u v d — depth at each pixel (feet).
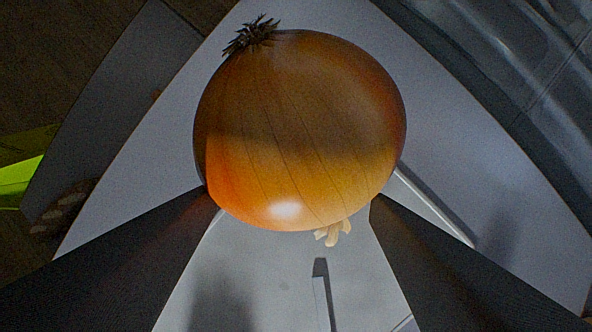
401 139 0.338
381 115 0.308
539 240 1.111
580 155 1.958
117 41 2.008
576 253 1.098
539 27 1.648
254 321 1.250
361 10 1.100
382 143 0.310
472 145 1.107
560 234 1.099
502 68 2.051
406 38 1.095
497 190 1.113
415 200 1.143
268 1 1.128
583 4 1.620
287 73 0.293
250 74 0.302
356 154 0.297
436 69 1.095
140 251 0.198
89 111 2.069
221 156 0.310
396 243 0.303
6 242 5.330
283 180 0.294
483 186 1.117
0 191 2.456
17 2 4.809
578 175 1.630
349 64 0.308
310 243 1.195
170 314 1.287
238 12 1.143
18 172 2.639
